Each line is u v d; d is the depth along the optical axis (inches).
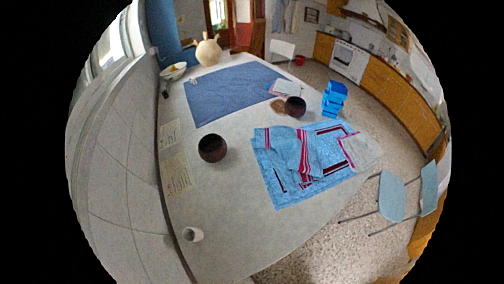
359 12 42.89
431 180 11.19
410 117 52.57
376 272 20.28
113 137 7.59
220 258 9.57
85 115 4.67
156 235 8.41
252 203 12.76
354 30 68.72
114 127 7.99
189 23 47.56
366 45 69.03
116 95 8.05
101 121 5.37
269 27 72.98
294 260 30.17
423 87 34.35
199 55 28.89
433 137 32.55
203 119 19.70
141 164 11.77
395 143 54.37
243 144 16.89
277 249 10.15
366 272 22.21
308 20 75.26
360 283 19.93
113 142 7.46
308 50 105.36
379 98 74.18
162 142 17.26
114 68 11.89
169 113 21.23
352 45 70.01
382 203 21.64
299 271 27.90
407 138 57.20
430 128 34.51
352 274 23.64
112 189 5.65
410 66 40.30
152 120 19.75
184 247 9.83
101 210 3.51
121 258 2.84
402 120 60.94
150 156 14.84
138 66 16.23
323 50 97.82
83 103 3.96
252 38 64.64
